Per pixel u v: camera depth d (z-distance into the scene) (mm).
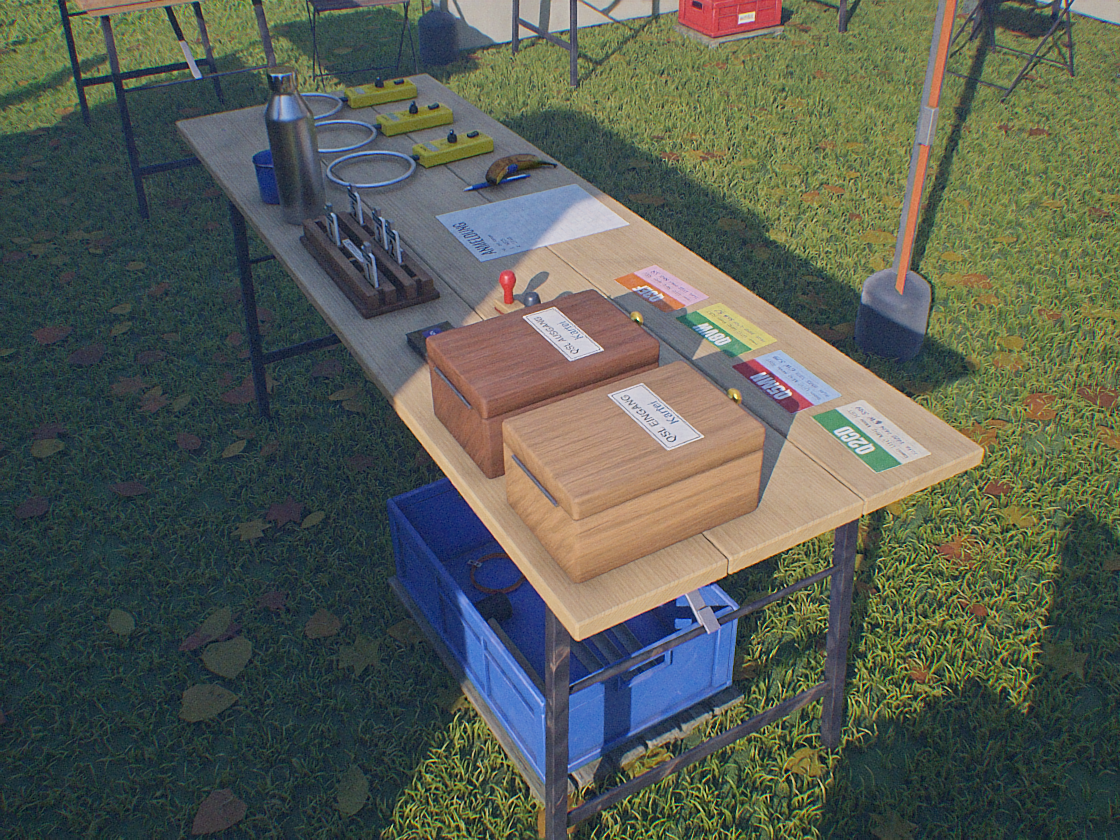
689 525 1282
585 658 2065
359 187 2113
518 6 5057
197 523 2492
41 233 3704
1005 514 2436
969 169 4045
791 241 3550
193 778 1906
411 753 1971
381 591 2291
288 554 2392
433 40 5035
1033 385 2861
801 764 1896
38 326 3239
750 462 1279
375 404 2875
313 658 2126
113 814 1879
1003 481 2533
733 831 1797
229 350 3089
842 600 1717
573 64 4735
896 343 2931
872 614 2188
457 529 2268
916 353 2980
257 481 2620
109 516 2497
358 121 2390
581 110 4563
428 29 5013
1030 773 1903
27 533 2482
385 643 2156
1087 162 4076
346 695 2083
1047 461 2602
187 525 2494
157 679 2122
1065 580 2273
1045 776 1883
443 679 2101
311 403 2884
